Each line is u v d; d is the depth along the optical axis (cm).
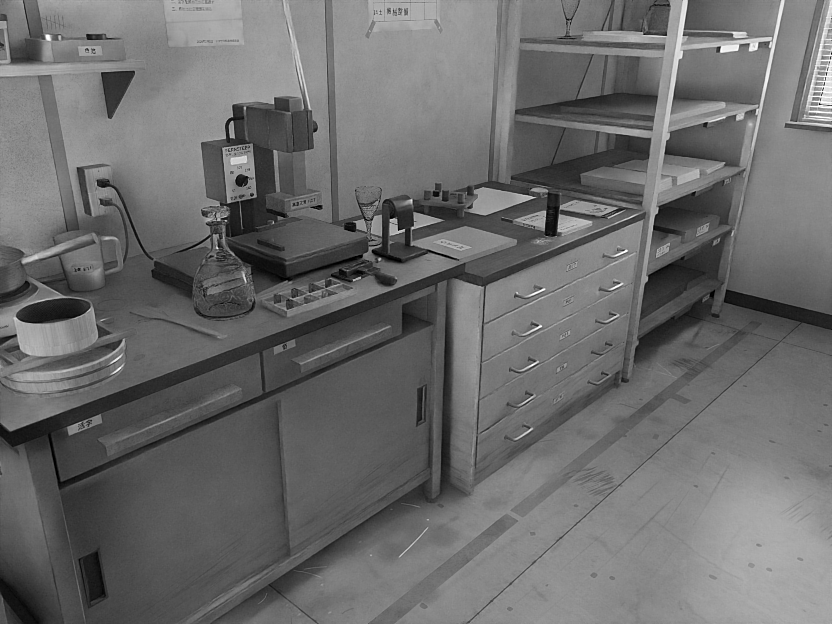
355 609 194.4
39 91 177.9
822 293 362.8
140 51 193.0
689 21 368.2
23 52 173.2
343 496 202.2
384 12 250.3
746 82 358.7
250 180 199.3
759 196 369.3
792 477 251.4
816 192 351.9
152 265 199.4
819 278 361.8
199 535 170.1
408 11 258.4
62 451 135.4
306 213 249.3
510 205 282.5
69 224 191.4
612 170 317.0
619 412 288.9
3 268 153.5
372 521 226.8
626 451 264.0
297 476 186.1
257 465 177.5
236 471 173.0
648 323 318.9
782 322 372.6
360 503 208.8
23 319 139.5
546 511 232.4
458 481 240.8
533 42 299.7
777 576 208.3
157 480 157.1
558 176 325.6
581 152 372.7
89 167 188.7
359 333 184.9
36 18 173.1
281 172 196.9
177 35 198.9
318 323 169.0
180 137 207.7
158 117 201.4
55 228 189.2
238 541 179.9
